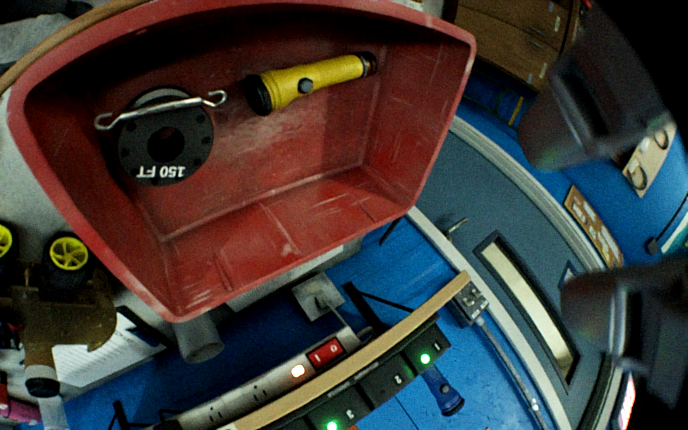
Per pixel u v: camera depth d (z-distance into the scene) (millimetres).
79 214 100
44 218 157
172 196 249
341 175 364
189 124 159
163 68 139
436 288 628
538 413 395
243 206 319
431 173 1007
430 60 184
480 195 955
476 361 519
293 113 249
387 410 474
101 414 423
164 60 133
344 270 654
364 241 703
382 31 194
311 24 164
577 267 765
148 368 505
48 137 66
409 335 335
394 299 612
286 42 173
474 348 538
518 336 528
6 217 116
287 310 596
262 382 265
